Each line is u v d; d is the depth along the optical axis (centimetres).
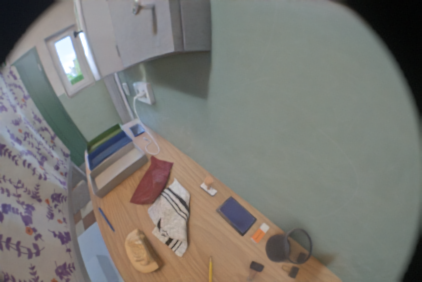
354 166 8.1
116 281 57.5
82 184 144.0
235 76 14.6
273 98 13.0
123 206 35.2
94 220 111.2
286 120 13.6
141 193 37.9
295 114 12.1
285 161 17.7
